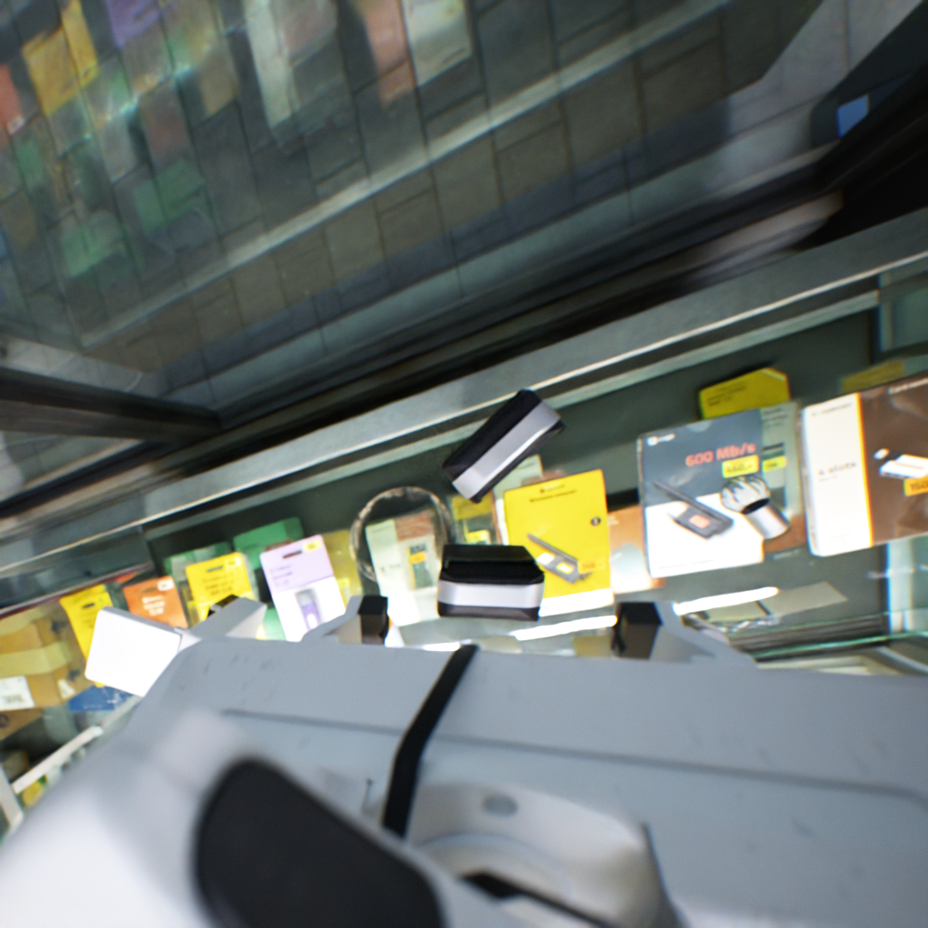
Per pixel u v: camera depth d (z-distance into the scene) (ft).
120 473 4.645
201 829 0.173
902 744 0.356
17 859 0.207
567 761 0.404
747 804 0.351
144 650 1.308
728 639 1.146
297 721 0.492
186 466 4.628
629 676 0.451
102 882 0.166
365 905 0.189
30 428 2.589
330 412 4.101
